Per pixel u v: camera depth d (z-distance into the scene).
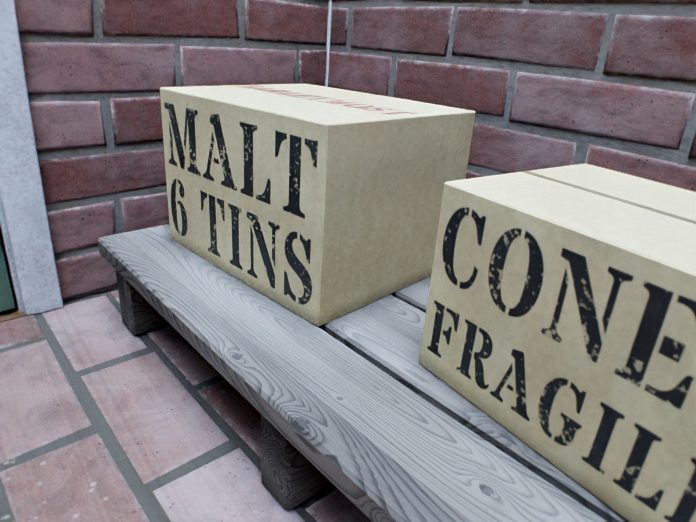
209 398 0.590
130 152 0.760
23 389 0.581
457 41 0.727
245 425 0.554
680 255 0.283
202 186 0.602
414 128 0.519
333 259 0.494
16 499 0.444
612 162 0.606
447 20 0.731
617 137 0.595
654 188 0.428
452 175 0.600
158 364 0.645
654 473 0.296
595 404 0.322
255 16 0.817
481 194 0.371
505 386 0.383
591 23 0.588
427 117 0.529
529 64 0.658
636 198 0.393
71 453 0.500
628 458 0.308
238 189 0.550
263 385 0.422
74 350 0.659
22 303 0.724
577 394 0.331
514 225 0.350
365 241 0.521
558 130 0.649
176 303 0.536
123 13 0.686
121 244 0.669
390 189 0.523
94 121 0.709
